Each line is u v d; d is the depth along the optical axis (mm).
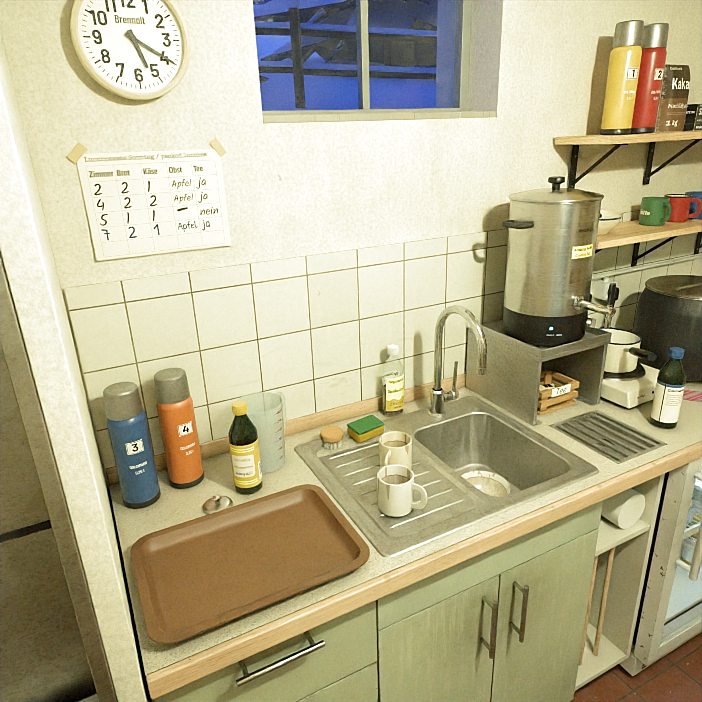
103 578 794
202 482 1384
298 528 1205
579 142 1635
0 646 809
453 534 1177
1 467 719
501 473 1652
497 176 1668
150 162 1219
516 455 1584
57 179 1152
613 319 2110
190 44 1189
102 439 1350
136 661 864
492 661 1404
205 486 1368
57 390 688
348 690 1182
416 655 1253
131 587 1069
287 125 1335
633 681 1829
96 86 1134
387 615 1166
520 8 1530
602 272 2000
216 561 1120
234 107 1267
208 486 1368
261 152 1326
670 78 1690
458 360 1809
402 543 1153
